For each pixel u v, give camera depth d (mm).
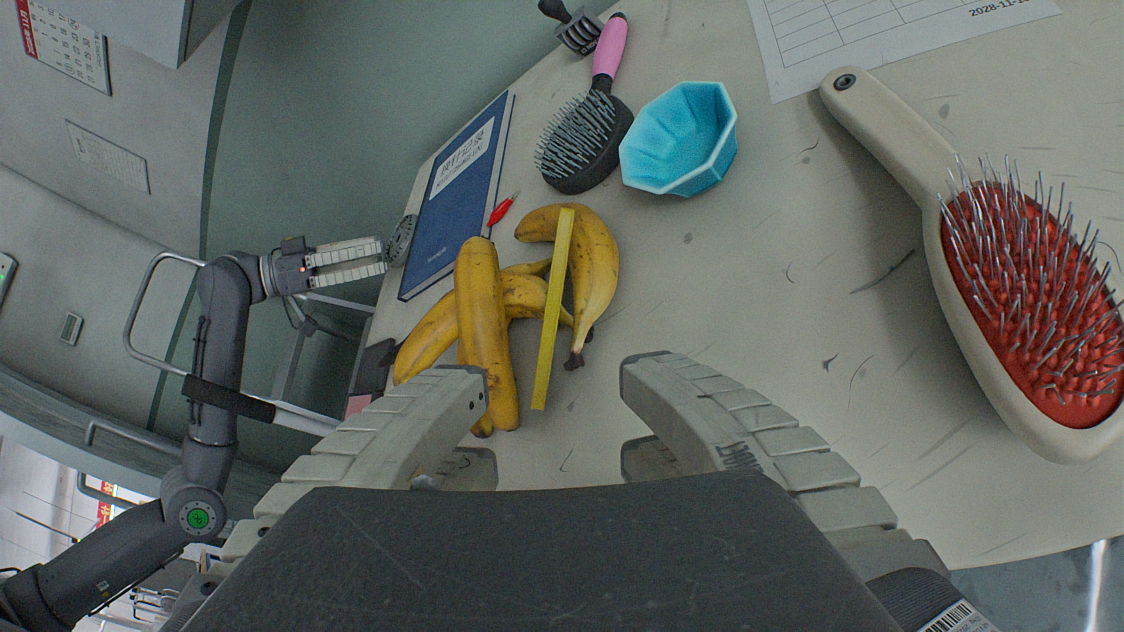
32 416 422
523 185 442
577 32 424
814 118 212
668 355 134
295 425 529
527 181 439
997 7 122
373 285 1395
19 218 838
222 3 351
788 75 235
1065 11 84
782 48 245
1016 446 92
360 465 75
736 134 255
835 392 161
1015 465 90
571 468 258
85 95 579
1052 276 74
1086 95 81
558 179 357
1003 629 309
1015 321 82
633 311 270
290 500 60
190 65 565
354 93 653
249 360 1483
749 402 91
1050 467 77
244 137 755
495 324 272
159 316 1254
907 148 138
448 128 723
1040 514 74
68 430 495
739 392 97
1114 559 186
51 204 954
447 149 651
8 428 328
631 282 281
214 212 1046
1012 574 349
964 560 91
